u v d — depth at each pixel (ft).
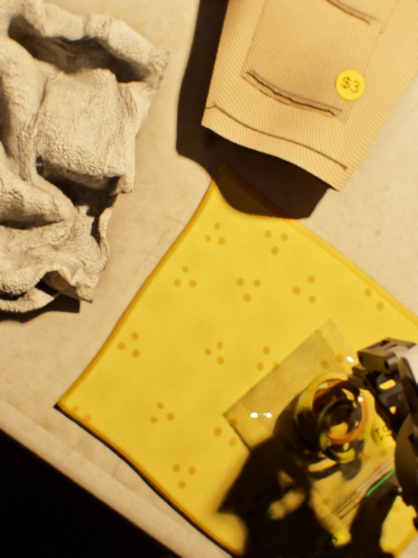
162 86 3.360
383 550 3.169
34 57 3.332
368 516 3.184
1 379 3.250
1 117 3.261
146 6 3.394
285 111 3.274
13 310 3.096
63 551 5.571
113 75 3.283
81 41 3.270
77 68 3.316
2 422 3.236
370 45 3.263
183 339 3.257
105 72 3.278
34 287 3.246
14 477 5.622
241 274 3.280
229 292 3.273
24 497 5.608
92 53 3.289
